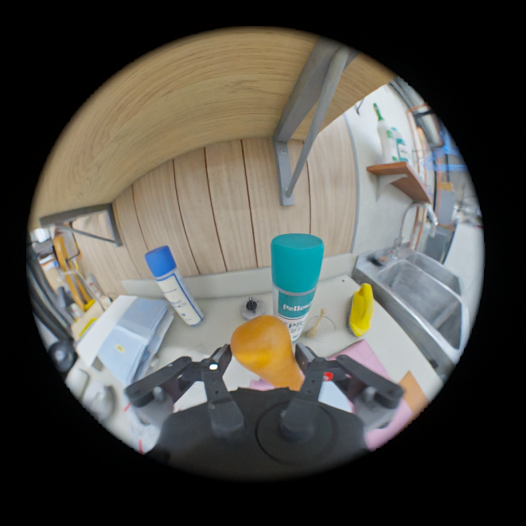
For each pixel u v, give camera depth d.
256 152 0.206
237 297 0.359
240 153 0.204
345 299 0.263
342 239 0.325
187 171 0.209
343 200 0.265
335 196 0.260
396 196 0.235
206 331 0.239
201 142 0.158
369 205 0.269
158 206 0.236
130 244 0.269
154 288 0.335
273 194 0.257
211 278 0.325
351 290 0.287
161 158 0.153
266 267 0.334
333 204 0.272
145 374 0.081
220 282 0.333
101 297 0.357
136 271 0.321
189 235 0.286
